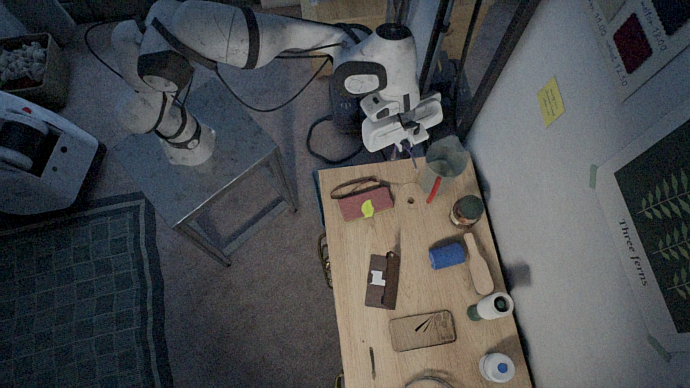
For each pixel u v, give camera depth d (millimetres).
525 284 1076
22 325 1969
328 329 1950
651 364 668
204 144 1444
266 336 1943
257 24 821
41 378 1889
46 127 1902
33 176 1880
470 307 1132
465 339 1116
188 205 1427
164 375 1888
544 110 880
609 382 781
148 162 1484
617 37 646
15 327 1967
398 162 1296
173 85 880
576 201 811
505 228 1154
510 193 1095
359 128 2220
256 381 1877
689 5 520
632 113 640
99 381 1882
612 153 695
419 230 1220
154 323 1966
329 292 2008
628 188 667
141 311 1985
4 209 1970
